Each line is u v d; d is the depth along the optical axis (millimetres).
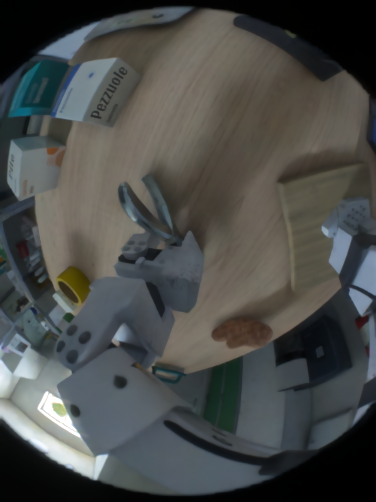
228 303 242
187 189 163
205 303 254
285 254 173
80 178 181
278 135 104
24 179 116
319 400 378
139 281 72
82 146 152
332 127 66
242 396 892
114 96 92
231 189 151
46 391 954
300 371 510
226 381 1278
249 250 184
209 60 65
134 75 80
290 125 92
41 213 244
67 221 233
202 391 1402
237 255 192
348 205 87
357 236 62
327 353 513
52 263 336
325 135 78
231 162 136
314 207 117
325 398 339
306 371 498
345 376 322
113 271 268
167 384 1393
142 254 112
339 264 90
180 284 91
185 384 1459
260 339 198
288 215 133
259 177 136
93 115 93
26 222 828
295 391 570
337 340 527
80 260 282
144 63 74
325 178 96
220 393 1196
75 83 57
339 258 90
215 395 1233
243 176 140
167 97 106
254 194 147
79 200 203
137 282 71
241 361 1318
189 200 169
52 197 212
